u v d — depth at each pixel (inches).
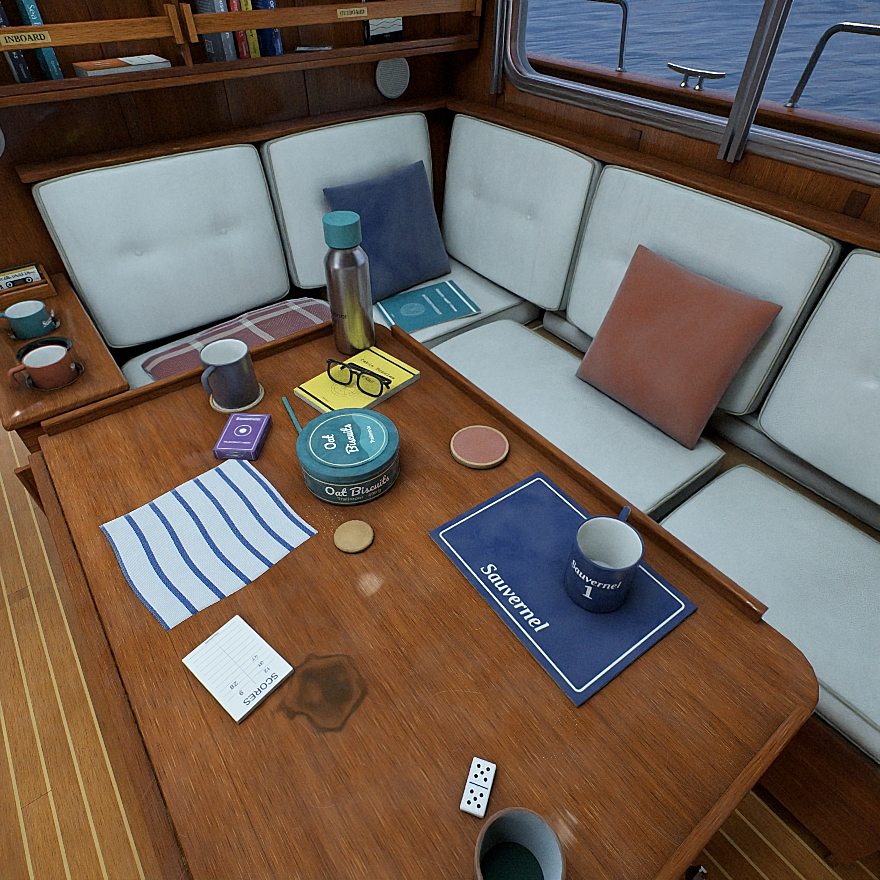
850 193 44.45
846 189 44.56
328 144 64.38
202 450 36.10
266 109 63.09
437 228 72.17
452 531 31.24
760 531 44.50
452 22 67.88
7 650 56.09
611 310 54.43
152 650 26.27
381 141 67.85
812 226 44.43
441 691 24.98
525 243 66.55
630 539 27.22
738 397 52.97
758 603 27.15
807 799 41.89
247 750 23.16
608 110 57.79
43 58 46.93
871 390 43.73
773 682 25.38
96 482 34.00
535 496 33.17
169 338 70.48
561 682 25.11
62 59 50.71
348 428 33.77
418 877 20.14
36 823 45.45
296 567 29.67
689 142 52.79
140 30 47.06
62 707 52.10
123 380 45.69
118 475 34.44
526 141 62.12
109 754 49.22
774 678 25.51
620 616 27.51
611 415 54.84
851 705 35.85
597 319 61.98
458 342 64.42
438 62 72.35
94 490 33.53
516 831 19.94
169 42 51.80
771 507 46.43
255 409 39.13
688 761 22.97
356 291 40.41
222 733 23.63
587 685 25.02
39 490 34.95
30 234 56.20
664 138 54.53
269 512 32.35
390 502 33.01
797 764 41.25
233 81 59.70
